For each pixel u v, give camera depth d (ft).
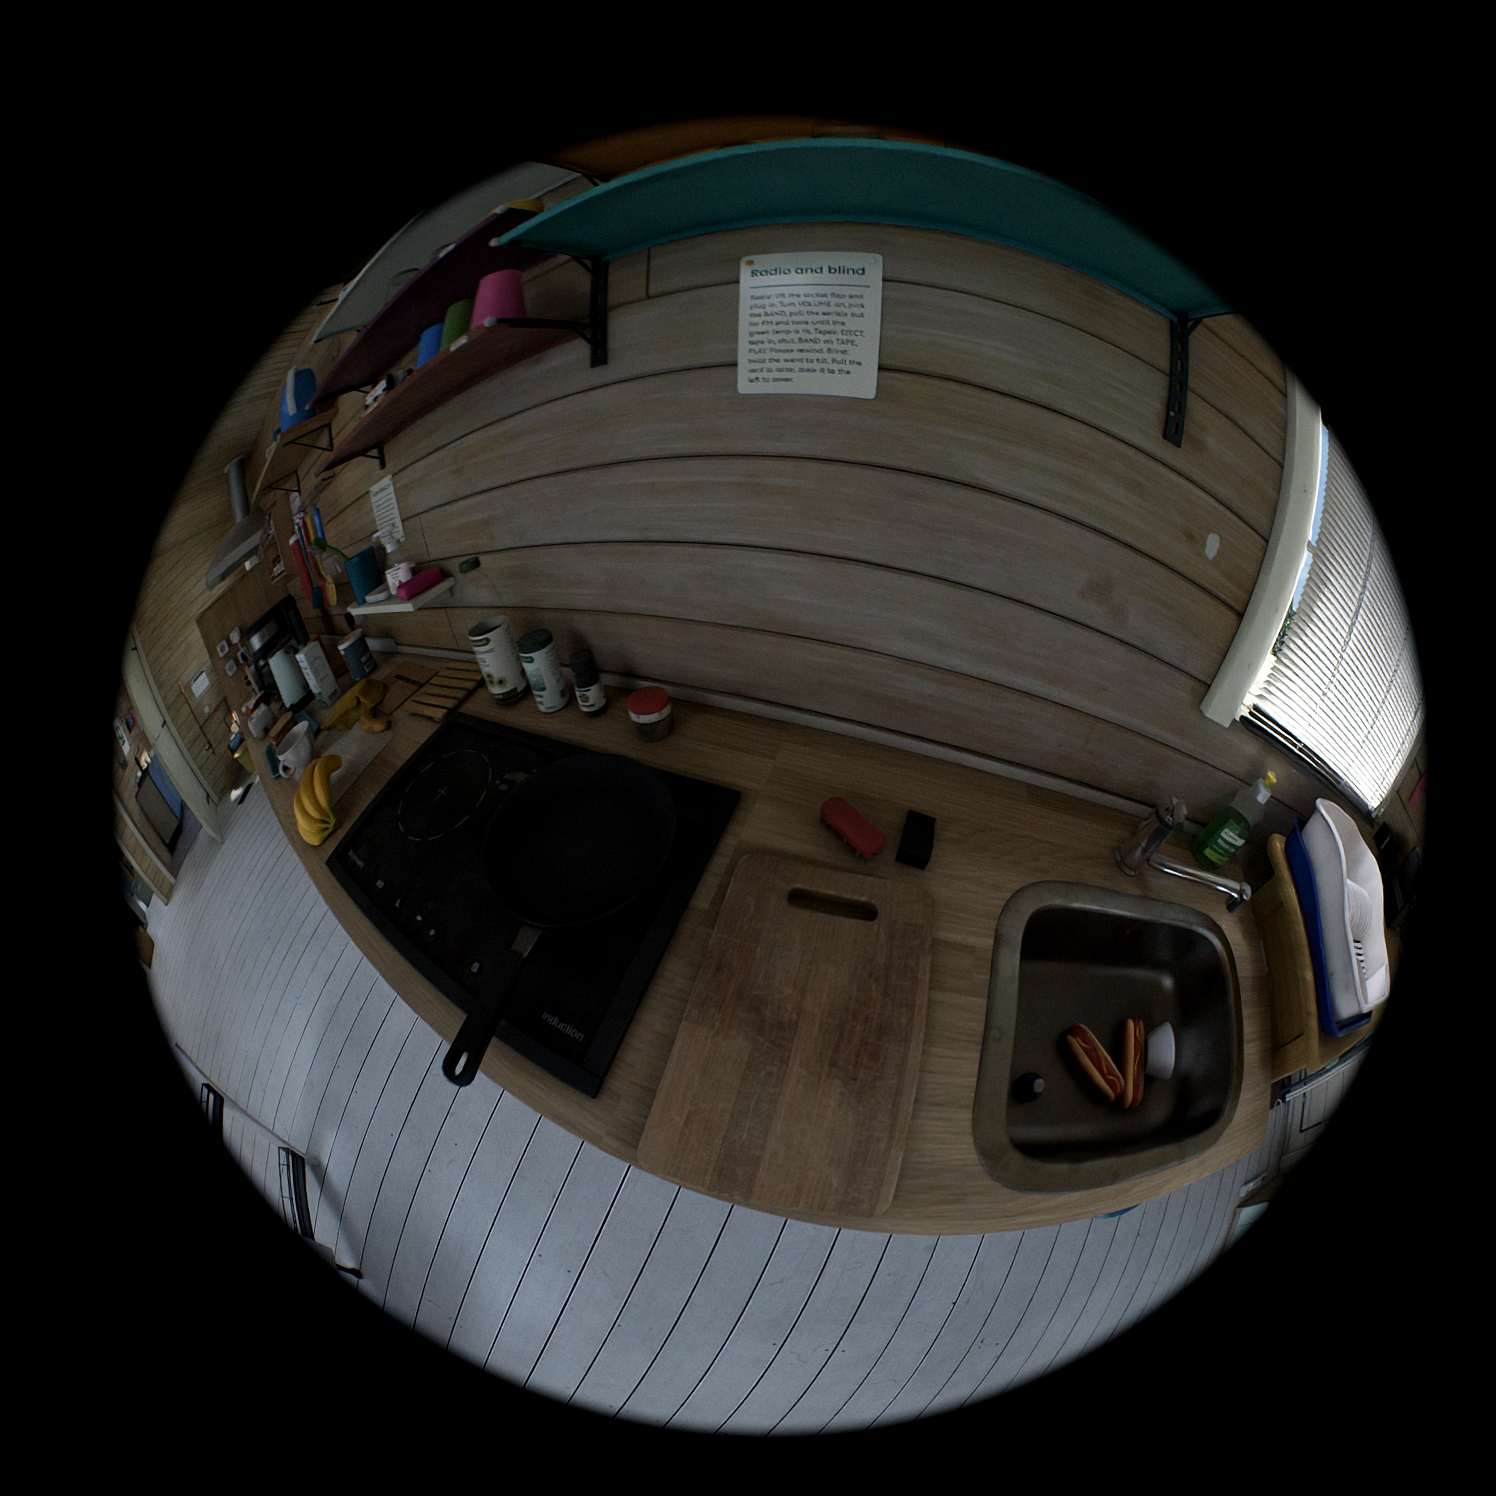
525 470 1.441
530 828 1.536
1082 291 0.344
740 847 1.556
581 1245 1.564
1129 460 0.746
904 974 1.155
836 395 0.997
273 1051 1.526
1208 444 0.495
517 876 1.378
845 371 0.922
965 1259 1.458
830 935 1.253
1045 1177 0.644
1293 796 1.036
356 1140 1.445
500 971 0.964
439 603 2.251
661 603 1.822
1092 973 1.516
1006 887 1.428
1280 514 0.411
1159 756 1.425
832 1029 1.043
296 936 2.844
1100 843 1.556
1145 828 1.311
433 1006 0.993
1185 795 1.470
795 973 1.165
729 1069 0.956
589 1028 1.045
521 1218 1.613
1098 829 1.613
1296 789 1.003
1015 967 1.186
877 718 1.903
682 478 1.368
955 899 1.403
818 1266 1.614
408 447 1.348
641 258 0.624
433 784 1.694
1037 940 1.532
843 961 1.191
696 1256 1.666
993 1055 0.984
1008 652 1.457
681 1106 0.871
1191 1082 0.831
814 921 1.286
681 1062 0.962
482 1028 0.802
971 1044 1.031
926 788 1.781
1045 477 0.951
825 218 0.424
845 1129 0.832
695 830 1.587
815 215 0.418
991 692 1.605
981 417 0.896
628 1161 0.775
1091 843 1.558
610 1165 2.214
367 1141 1.517
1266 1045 0.591
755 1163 0.764
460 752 1.858
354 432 0.760
